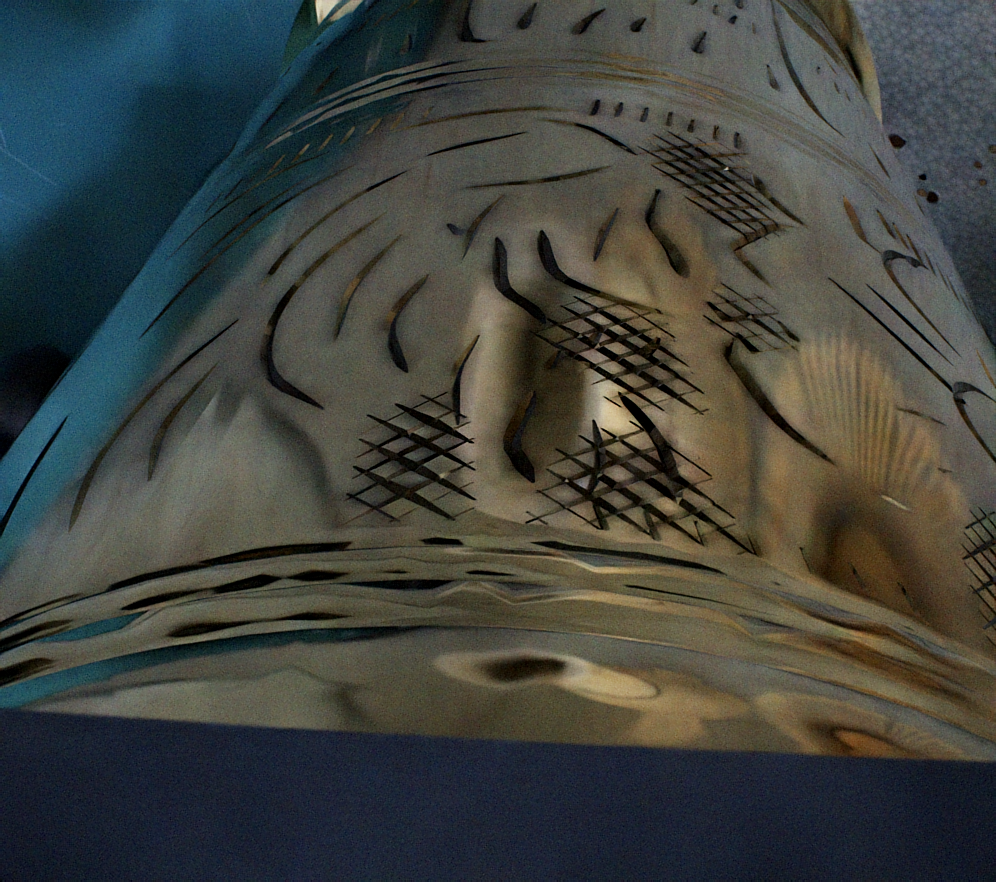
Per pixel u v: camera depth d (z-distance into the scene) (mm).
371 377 117
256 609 95
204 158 275
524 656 90
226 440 114
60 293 258
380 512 102
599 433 110
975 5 338
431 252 132
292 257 138
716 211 143
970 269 374
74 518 113
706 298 128
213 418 117
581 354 118
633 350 120
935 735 91
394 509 103
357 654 90
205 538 103
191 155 274
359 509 103
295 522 103
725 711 88
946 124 356
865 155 176
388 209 141
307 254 137
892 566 105
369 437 110
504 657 90
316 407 114
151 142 270
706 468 108
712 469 108
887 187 174
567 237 134
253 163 167
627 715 87
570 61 168
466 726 85
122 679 92
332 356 120
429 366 117
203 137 275
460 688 88
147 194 268
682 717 87
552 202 139
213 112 277
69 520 112
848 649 95
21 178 258
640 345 120
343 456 108
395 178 146
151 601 98
